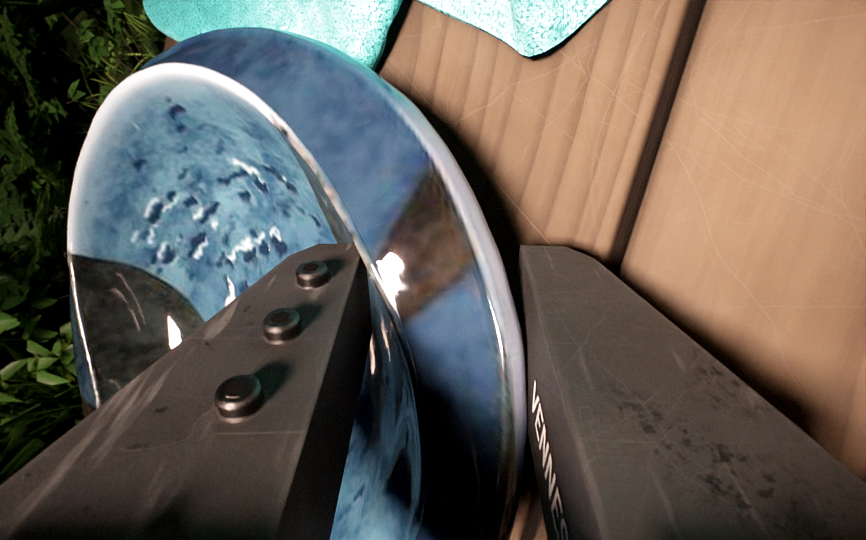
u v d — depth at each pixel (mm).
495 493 85
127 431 58
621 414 60
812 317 87
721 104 93
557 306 80
